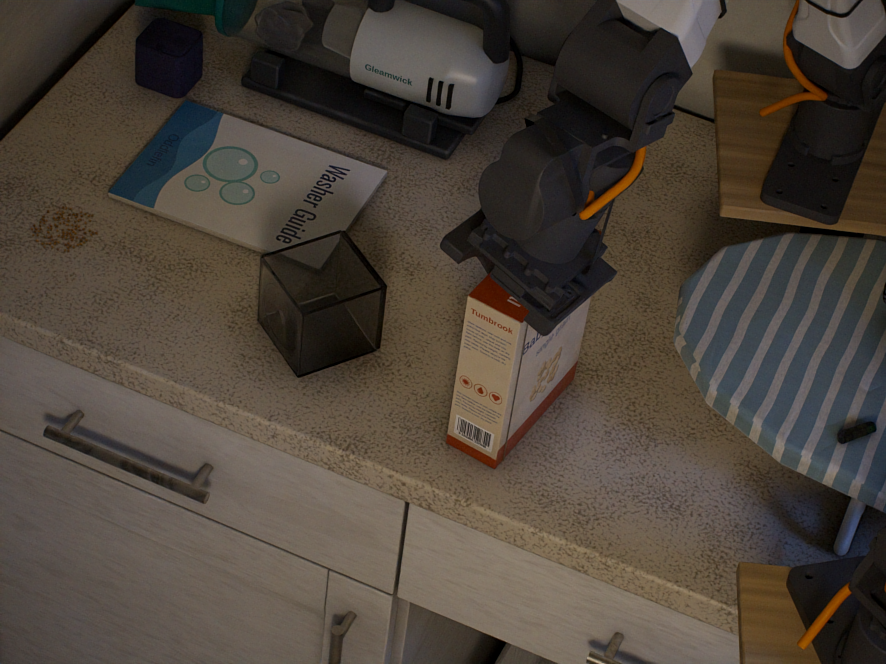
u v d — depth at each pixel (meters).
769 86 1.911
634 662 1.747
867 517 1.726
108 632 2.072
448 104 1.962
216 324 1.808
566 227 1.514
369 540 1.790
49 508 1.975
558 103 1.471
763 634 1.473
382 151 1.987
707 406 1.797
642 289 1.890
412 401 1.767
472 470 1.721
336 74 2.042
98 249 1.858
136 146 1.959
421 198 1.946
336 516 1.787
